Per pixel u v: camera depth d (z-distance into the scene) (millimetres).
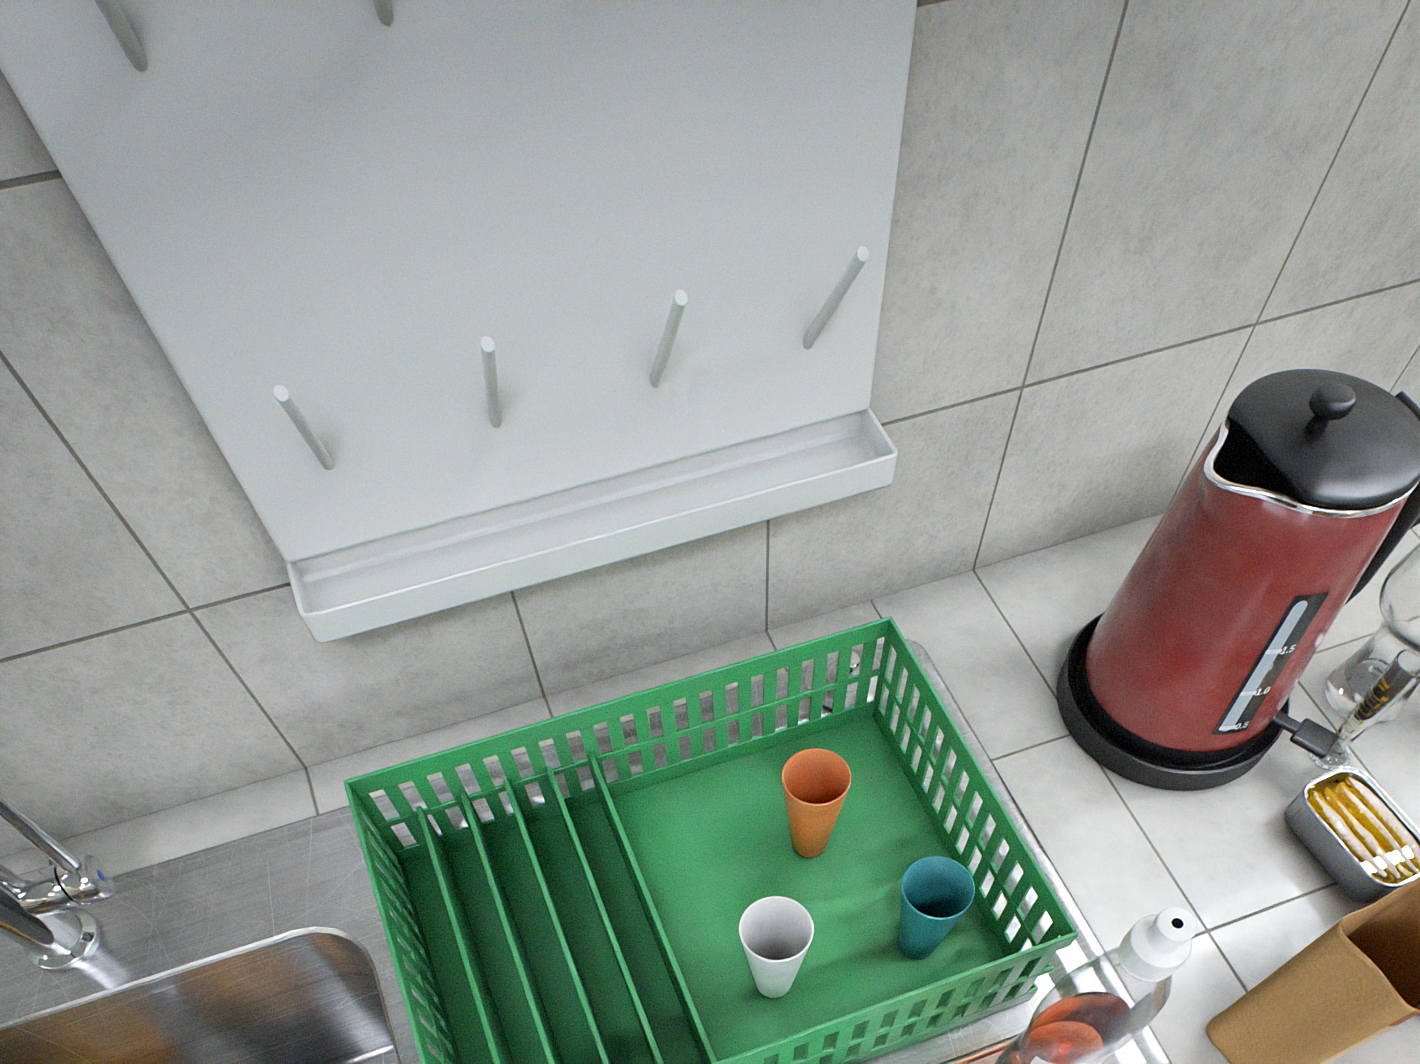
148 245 387
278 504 500
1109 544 775
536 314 464
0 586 495
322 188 391
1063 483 715
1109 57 467
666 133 418
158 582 524
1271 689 607
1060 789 681
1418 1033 609
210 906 640
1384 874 627
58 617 521
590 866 653
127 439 456
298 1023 727
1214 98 503
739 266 479
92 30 330
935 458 648
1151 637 602
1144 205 542
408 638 619
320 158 383
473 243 428
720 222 458
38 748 590
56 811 638
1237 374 682
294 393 455
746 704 638
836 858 656
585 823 667
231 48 346
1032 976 568
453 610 613
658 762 688
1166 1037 607
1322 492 488
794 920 565
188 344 422
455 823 666
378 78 368
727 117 421
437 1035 552
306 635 589
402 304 439
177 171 370
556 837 662
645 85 400
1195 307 617
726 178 442
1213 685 601
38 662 540
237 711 620
